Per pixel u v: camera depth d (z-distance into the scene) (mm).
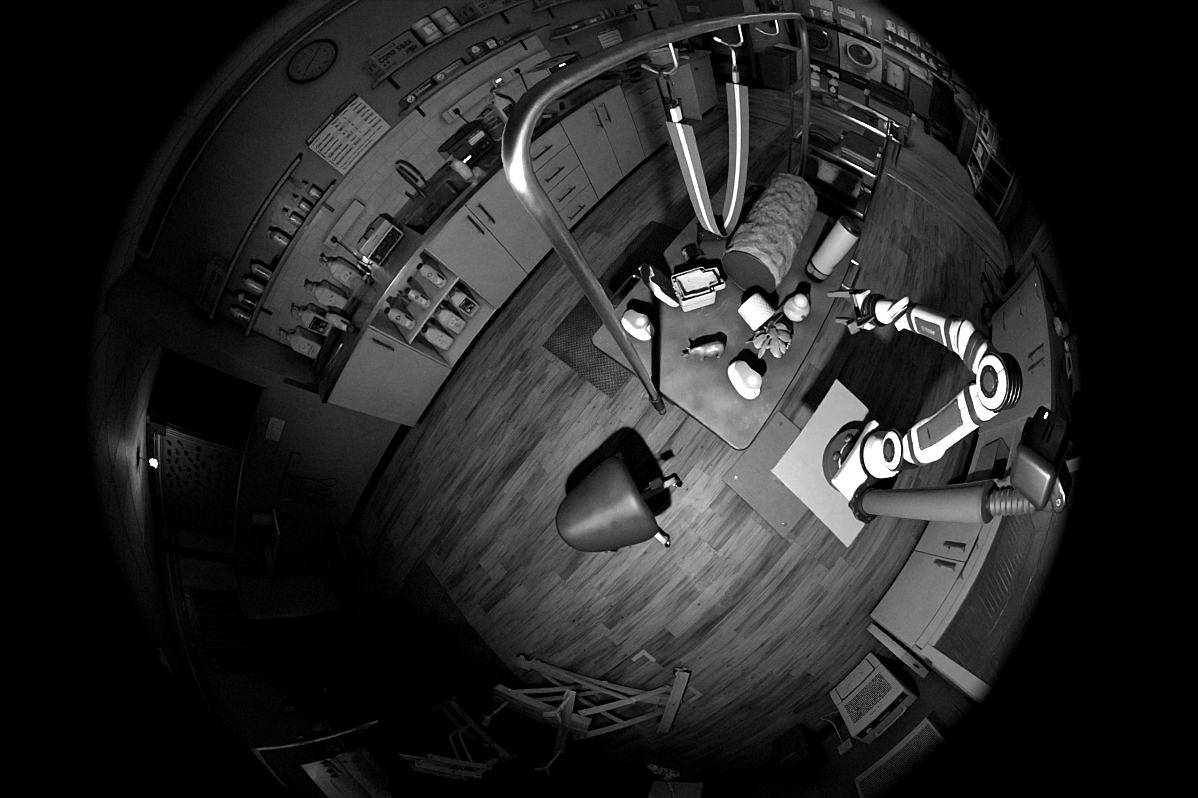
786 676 971
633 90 1484
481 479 1940
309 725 1158
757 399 788
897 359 1172
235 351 969
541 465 1814
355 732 1627
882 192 1328
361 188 1308
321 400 1441
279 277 1211
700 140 2080
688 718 1071
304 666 1883
